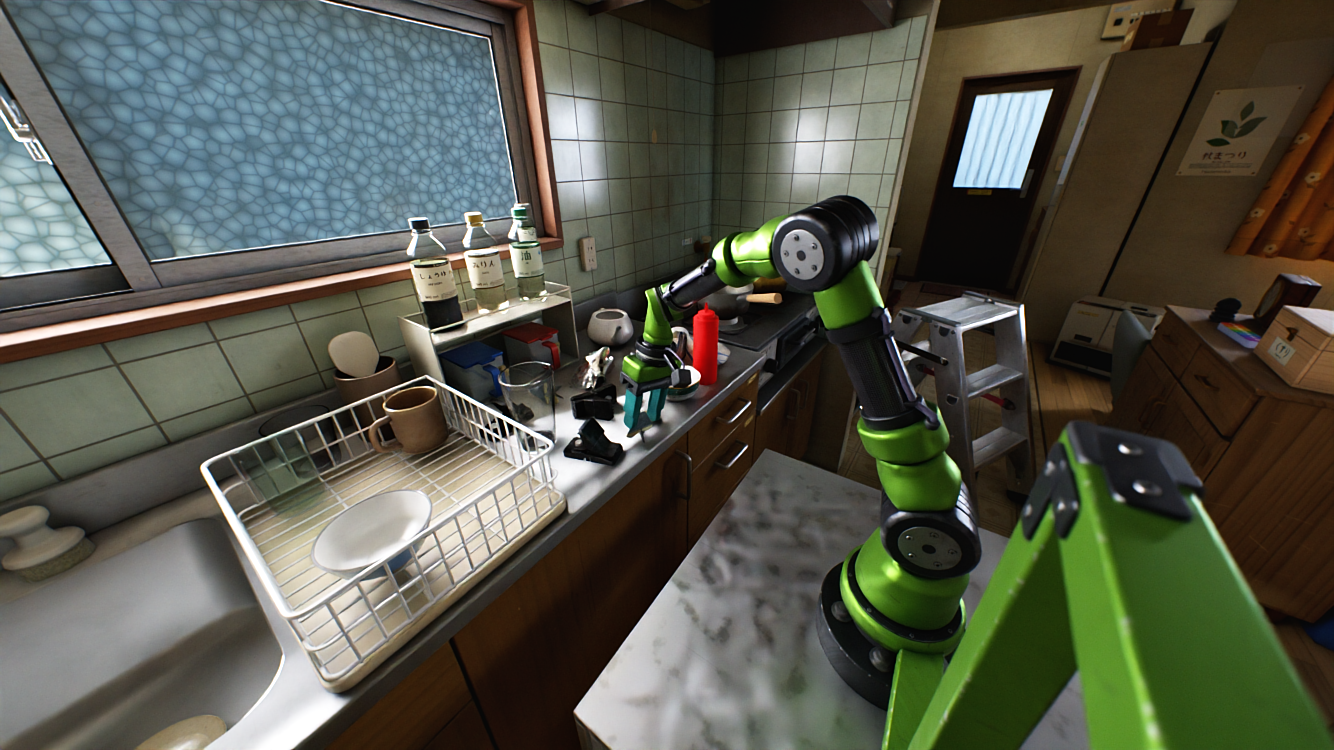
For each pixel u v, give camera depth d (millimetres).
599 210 1213
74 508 559
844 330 374
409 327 782
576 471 682
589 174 1151
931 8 1107
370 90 776
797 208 1499
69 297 581
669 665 503
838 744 433
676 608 566
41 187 550
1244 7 2060
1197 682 86
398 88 810
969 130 3909
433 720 492
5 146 523
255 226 697
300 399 739
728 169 1601
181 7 584
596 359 935
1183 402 1338
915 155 4152
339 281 732
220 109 636
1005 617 186
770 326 1261
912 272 4542
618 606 791
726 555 641
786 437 1495
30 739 513
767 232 399
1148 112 2364
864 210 362
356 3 722
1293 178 2131
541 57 955
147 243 611
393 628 451
